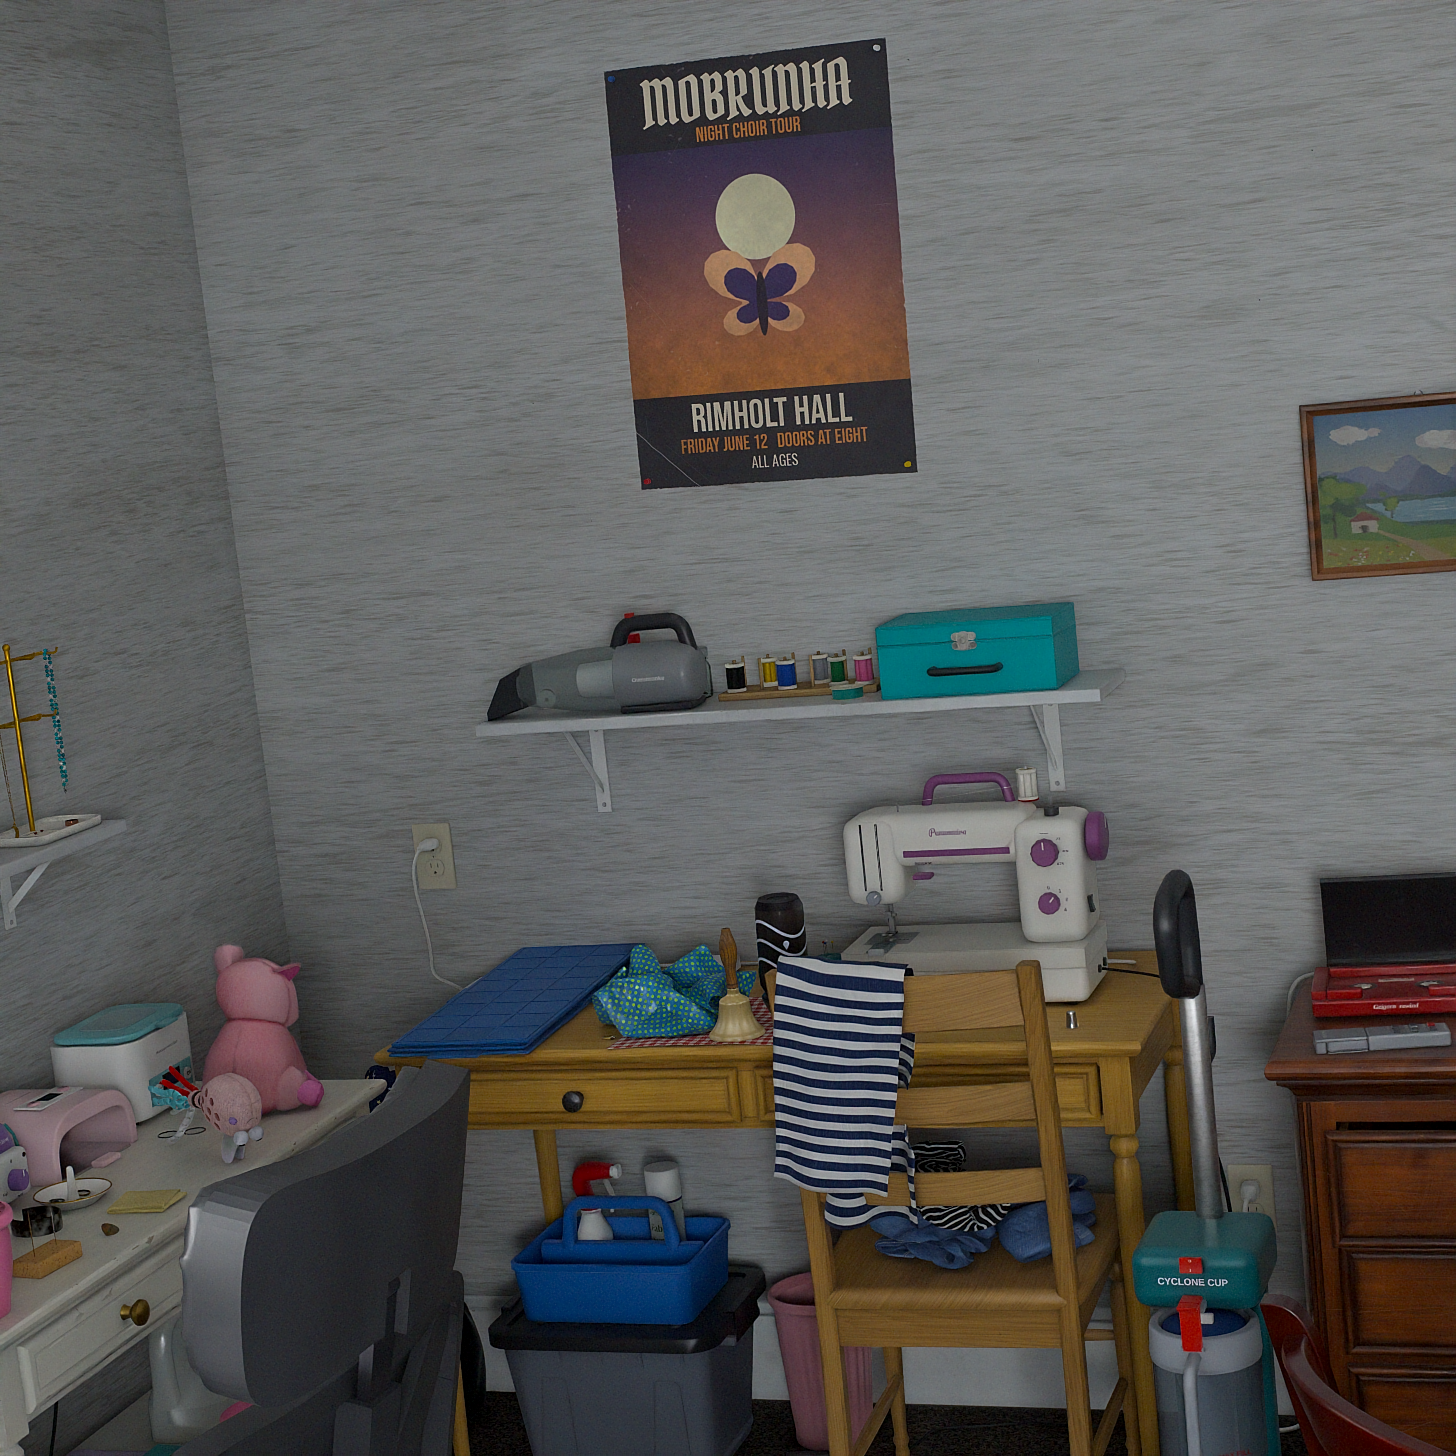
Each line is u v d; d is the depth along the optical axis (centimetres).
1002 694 395.6
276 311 444.9
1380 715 399.5
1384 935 388.7
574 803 443.2
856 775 427.0
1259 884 409.6
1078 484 407.8
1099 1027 373.0
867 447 417.1
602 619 436.1
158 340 434.4
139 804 421.6
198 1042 434.7
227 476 453.0
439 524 442.3
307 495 448.9
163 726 429.6
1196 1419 305.1
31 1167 350.3
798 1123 356.3
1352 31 384.2
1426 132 383.4
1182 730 409.3
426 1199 191.5
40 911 394.4
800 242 414.7
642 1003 395.0
